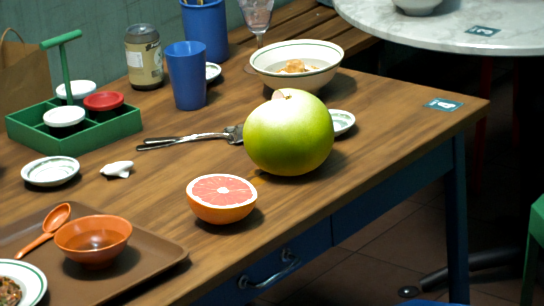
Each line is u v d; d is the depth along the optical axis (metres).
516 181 4.049
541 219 2.898
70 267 2.231
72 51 3.586
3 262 2.219
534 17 3.025
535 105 3.356
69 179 2.518
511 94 4.586
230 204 2.275
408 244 3.782
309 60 2.811
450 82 4.713
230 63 2.939
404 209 3.957
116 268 2.216
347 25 3.952
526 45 2.890
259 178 2.456
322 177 2.441
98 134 2.614
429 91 2.726
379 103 2.696
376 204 2.534
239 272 2.227
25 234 2.340
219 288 2.262
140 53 2.809
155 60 2.824
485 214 3.892
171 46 2.744
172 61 2.698
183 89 2.719
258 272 2.326
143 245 2.268
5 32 3.123
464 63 4.847
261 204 2.371
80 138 2.591
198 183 2.326
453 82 4.711
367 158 2.491
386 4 3.172
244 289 2.309
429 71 4.770
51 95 3.289
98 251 2.170
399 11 3.126
